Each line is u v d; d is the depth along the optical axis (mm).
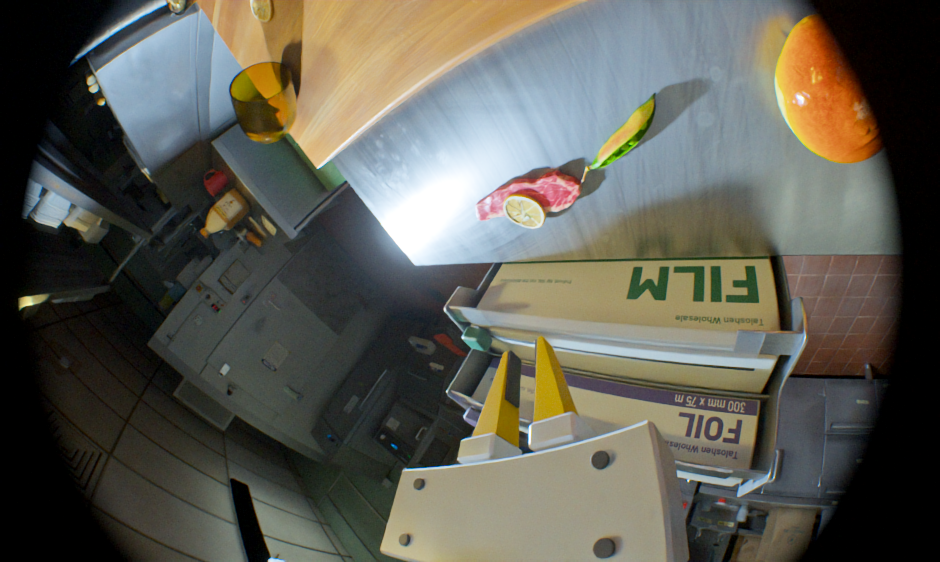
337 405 3061
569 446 83
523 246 375
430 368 2782
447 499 97
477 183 334
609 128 207
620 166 226
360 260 3426
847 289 618
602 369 302
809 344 923
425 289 3037
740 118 134
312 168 1127
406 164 370
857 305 595
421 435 2460
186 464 1660
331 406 3104
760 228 175
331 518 2711
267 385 2746
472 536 78
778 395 145
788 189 138
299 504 2658
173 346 2062
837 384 717
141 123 400
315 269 3205
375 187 446
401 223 487
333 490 3056
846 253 118
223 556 1044
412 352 3113
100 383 1294
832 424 618
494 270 439
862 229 96
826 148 78
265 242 1508
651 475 58
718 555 897
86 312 1679
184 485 1394
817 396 791
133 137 407
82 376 1093
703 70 130
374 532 2367
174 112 500
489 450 113
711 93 137
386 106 255
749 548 807
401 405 2876
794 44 63
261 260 2788
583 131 222
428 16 166
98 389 1217
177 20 255
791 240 158
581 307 296
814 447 650
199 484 1578
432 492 105
